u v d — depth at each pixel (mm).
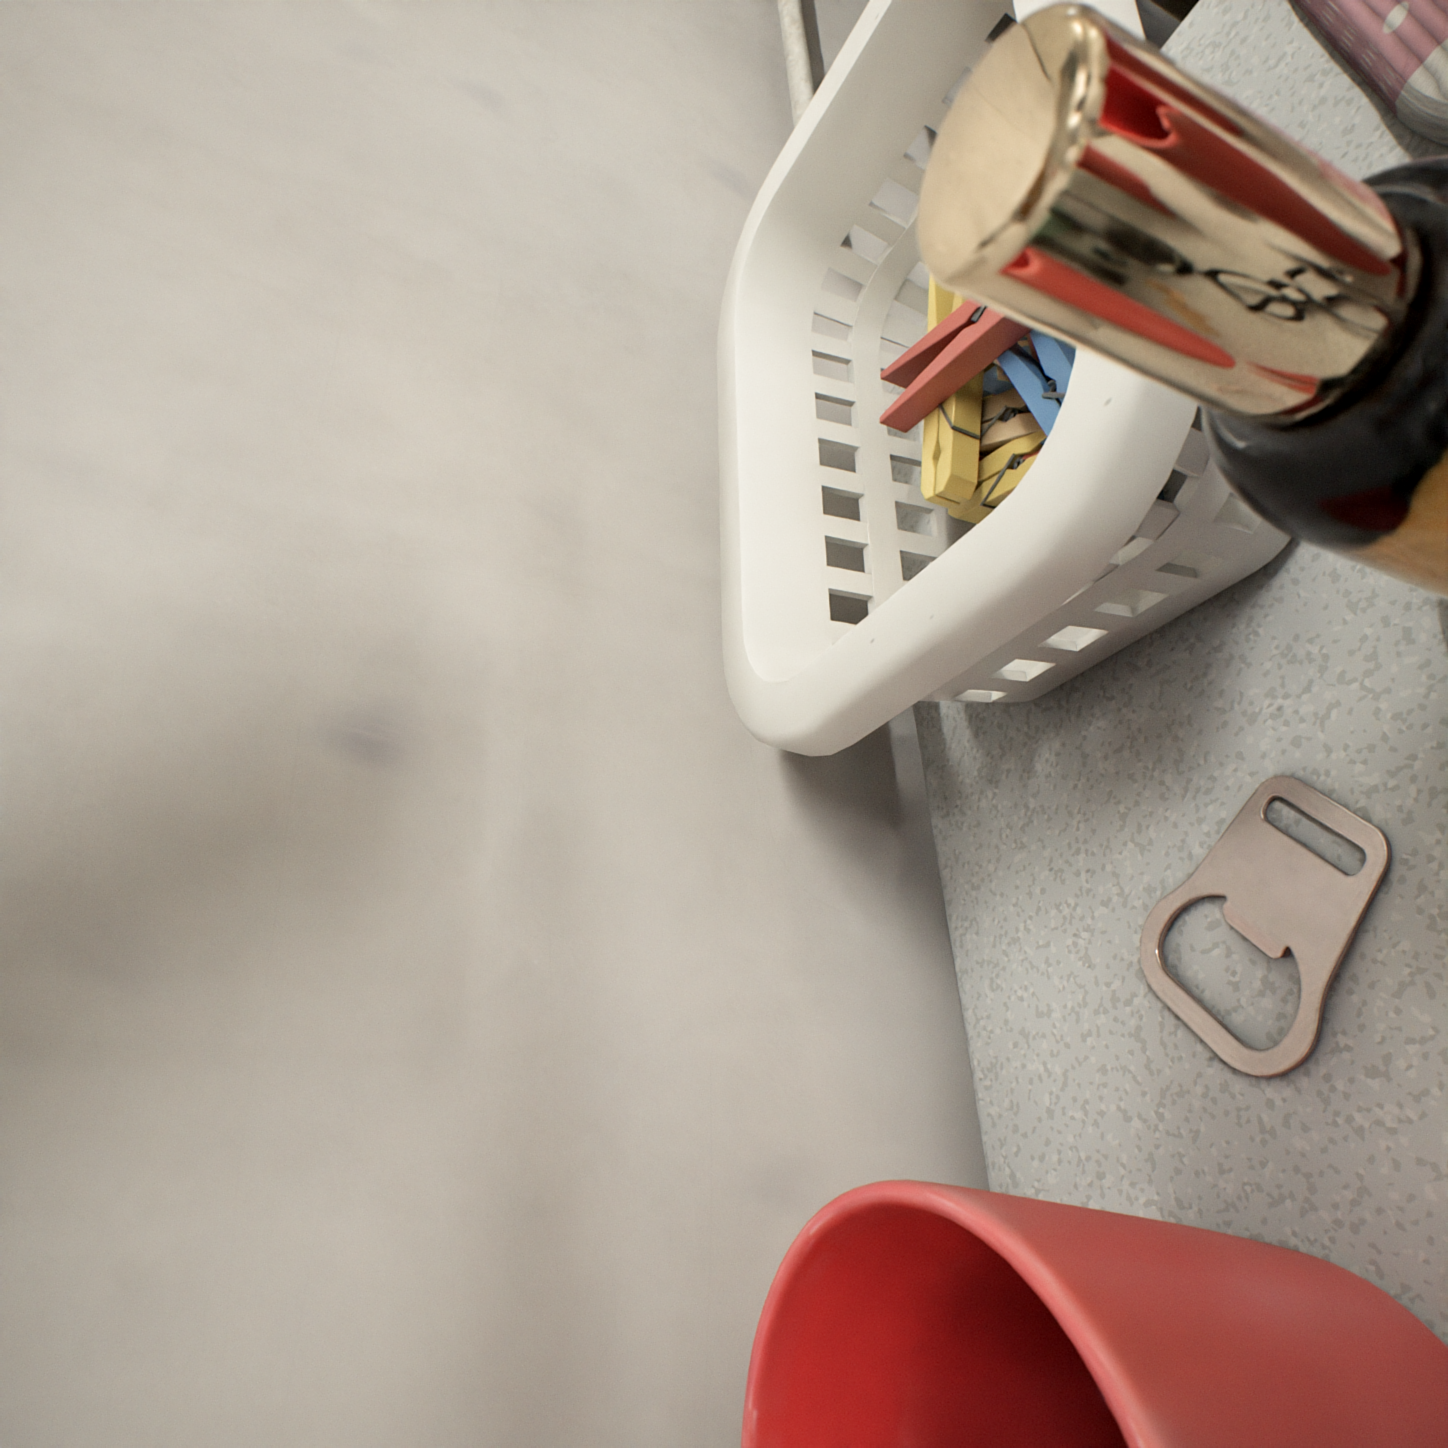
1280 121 247
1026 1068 271
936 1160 284
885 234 317
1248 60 259
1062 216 76
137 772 233
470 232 367
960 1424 201
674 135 460
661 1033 264
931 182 88
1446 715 189
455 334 341
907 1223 175
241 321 303
